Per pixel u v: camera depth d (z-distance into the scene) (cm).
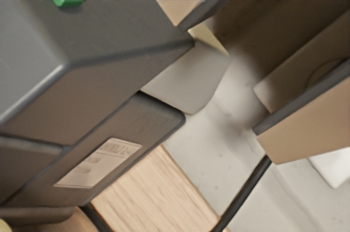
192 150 63.5
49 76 30.6
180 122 50.0
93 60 31.9
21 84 30.8
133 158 49.2
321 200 62.0
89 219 59.4
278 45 62.8
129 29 35.0
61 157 39.5
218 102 63.3
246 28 63.2
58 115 34.0
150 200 61.8
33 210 44.8
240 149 63.0
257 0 63.1
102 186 50.5
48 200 44.4
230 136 63.1
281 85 61.3
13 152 34.2
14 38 30.9
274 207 62.5
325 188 62.0
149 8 37.4
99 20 33.9
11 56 30.9
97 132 39.8
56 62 30.6
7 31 31.0
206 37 41.9
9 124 31.2
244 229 62.8
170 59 37.7
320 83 17.2
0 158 33.8
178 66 39.9
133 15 36.0
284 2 62.8
